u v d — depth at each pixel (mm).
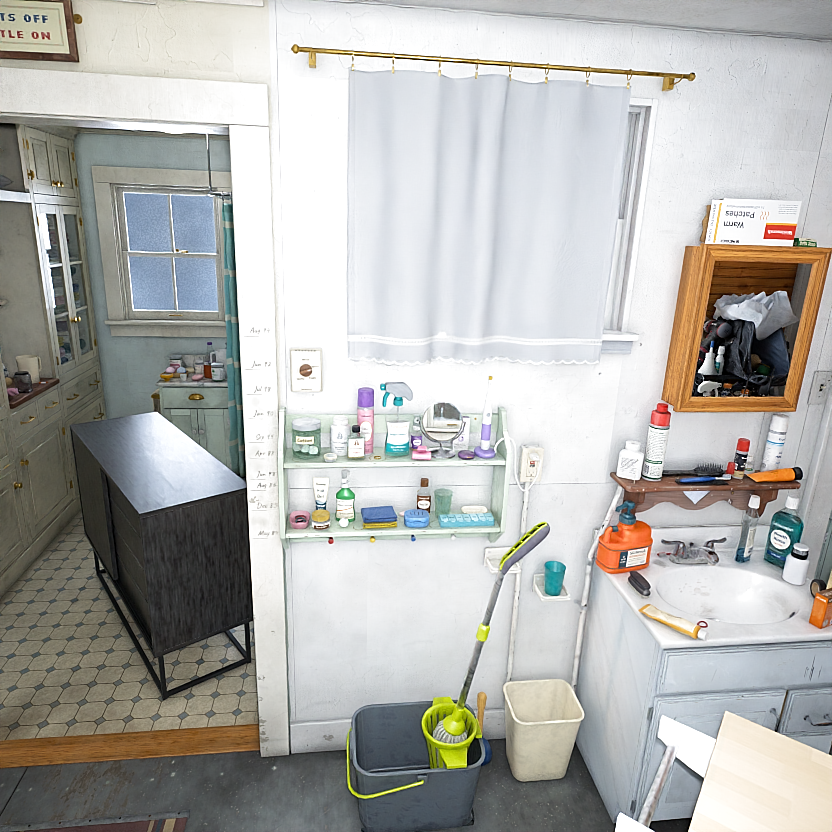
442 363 1850
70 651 2674
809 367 2004
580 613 2142
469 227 1659
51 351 3608
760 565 2057
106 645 2719
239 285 1693
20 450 3242
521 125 1631
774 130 1764
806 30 1639
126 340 4314
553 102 1587
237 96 1555
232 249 3354
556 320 1760
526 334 1767
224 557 2393
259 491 1879
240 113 1568
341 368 1817
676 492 2061
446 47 1599
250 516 1900
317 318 1765
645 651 1766
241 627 2872
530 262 1708
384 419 1864
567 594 2056
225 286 3479
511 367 1880
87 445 2759
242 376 1769
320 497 1874
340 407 1852
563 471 2008
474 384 1882
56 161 3668
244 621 2528
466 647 2168
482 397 1897
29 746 2184
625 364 1922
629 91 1612
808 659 1746
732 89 1716
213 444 4188
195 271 4283
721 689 1752
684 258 1838
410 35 1580
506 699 2108
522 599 2136
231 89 1549
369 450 1828
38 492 3439
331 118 1615
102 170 3963
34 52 1478
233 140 1585
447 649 2161
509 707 2072
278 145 1619
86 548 3510
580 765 2190
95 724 2293
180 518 2237
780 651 1724
